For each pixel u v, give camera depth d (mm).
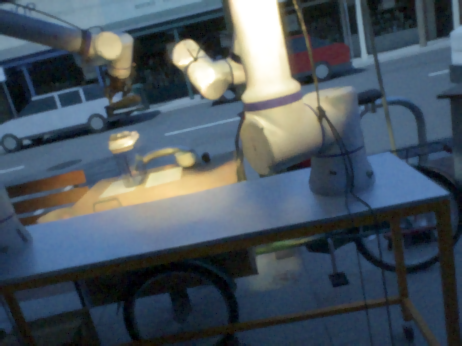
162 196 1678
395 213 1041
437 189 1056
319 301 2009
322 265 2315
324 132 1089
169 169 2104
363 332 1739
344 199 1130
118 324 2210
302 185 1313
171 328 2069
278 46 1011
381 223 2047
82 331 1897
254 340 1845
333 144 1136
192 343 1921
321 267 2297
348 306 1607
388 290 1970
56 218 2222
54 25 1402
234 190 1419
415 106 2263
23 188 2274
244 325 1640
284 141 1031
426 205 1033
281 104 1017
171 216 1311
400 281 1561
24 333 1676
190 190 1670
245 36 1004
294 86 1031
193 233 1140
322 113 1072
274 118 1026
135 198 1738
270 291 2185
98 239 1261
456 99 2289
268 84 1022
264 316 1993
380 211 1039
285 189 1313
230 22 2112
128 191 1871
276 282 2254
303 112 1065
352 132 1138
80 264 1111
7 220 1298
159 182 1900
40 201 2283
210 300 2231
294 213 1115
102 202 1676
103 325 2233
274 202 1226
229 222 1157
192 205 1368
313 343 1744
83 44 1457
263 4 975
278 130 1030
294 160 1080
